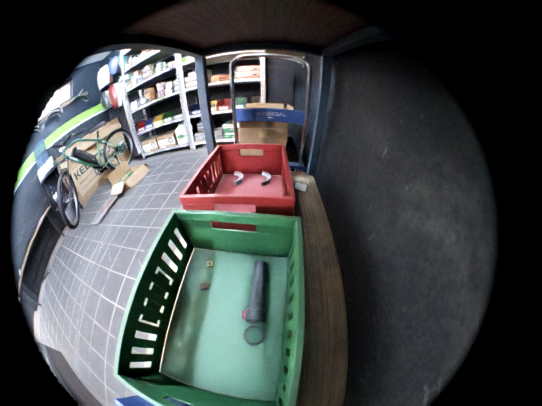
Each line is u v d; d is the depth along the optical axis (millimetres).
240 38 201
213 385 221
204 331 308
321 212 557
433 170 105
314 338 295
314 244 466
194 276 400
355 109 298
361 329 283
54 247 671
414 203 167
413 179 160
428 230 134
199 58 288
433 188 114
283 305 349
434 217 119
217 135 1435
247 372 247
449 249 84
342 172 474
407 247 187
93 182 1222
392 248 233
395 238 225
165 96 974
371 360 195
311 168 701
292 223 310
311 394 200
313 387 212
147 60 546
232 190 641
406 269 183
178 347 275
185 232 401
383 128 209
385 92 143
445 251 92
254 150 904
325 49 208
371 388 139
